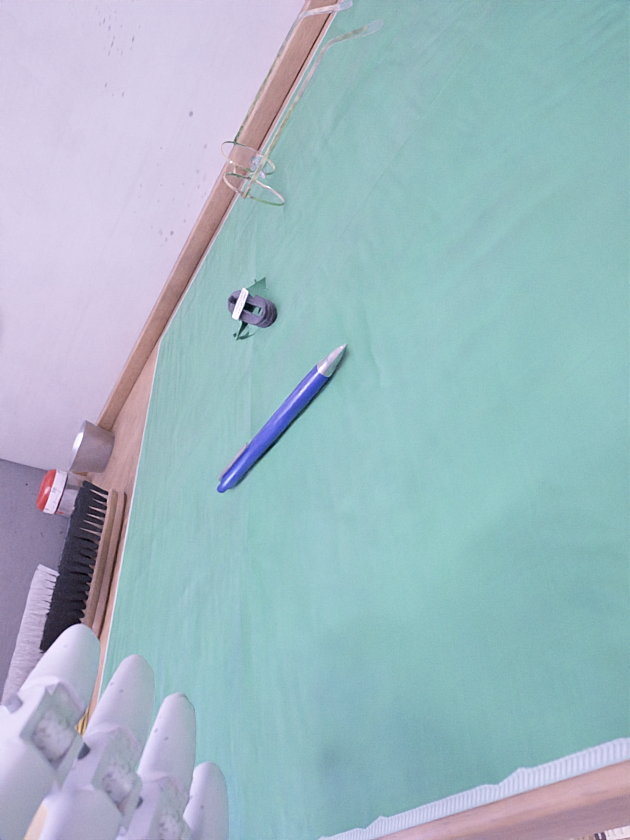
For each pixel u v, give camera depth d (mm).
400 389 249
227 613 332
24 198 668
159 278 752
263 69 585
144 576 500
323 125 450
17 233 698
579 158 198
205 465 447
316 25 540
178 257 722
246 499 354
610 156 186
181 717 174
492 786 155
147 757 160
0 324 792
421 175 290
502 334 204
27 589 890
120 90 592
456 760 168
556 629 153
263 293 437
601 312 171
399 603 209
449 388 221
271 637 280
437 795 170
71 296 765
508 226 219
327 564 257
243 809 254
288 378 358
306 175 449
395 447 239
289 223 449
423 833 171
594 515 154
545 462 172
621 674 135
